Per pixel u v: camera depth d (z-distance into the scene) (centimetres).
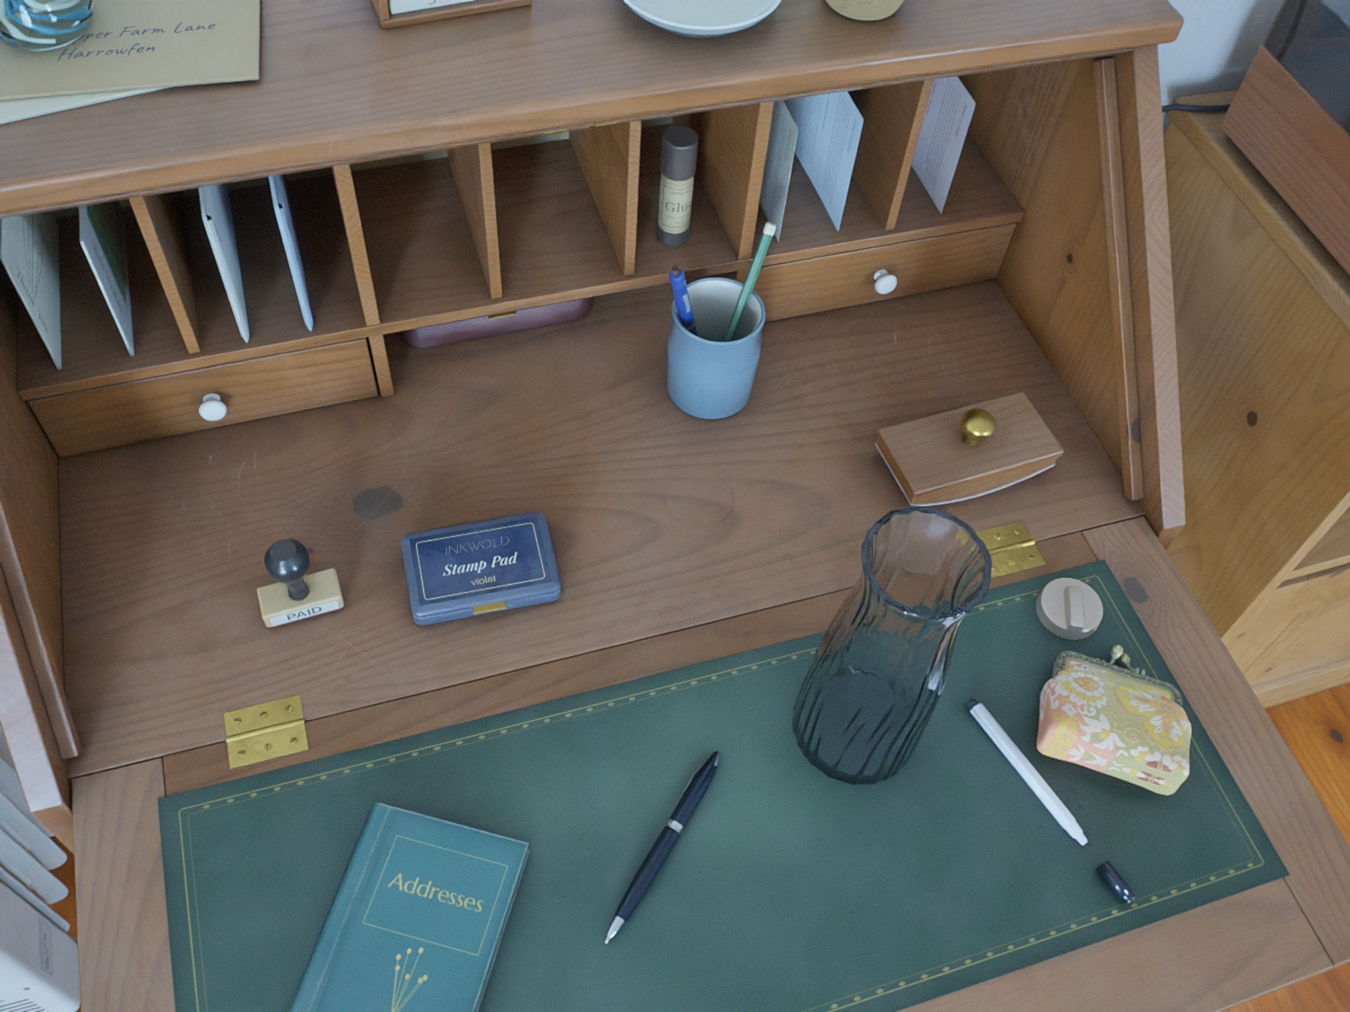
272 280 86.5
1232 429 120.0
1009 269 100.1
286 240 77.0
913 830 73.6
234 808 71.7
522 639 79.6
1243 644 133.6
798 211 94.3
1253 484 118.8
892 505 87.9
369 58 69.5
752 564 84.2
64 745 71.7
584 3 74.1
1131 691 77.0
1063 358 95.2
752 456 89.7
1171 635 83.0
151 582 80.3
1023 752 77.1
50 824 71.9
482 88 68.5
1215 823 75.0
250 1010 65.2
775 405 92.8
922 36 74.3
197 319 83.9
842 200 91.2
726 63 71.3
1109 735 74.1
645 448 89.6
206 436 87.7
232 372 84.0
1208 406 122.8
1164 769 73.1
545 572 80.7
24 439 78.7
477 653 78.8
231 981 66.0
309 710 75.7
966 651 81.1
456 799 72.9
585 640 79.9
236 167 65.1
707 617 81.5
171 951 66.7
